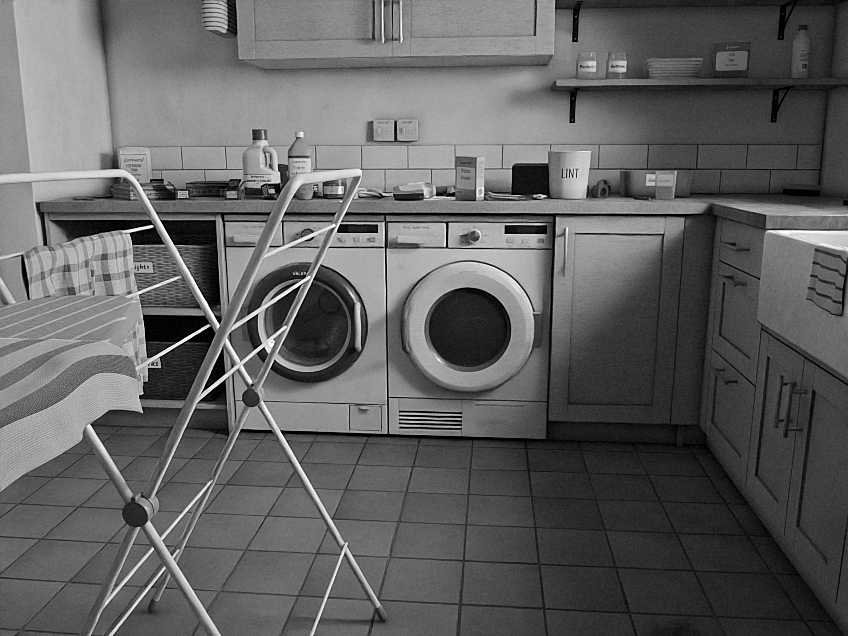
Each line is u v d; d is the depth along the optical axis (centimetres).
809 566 172.7
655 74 282.2
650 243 256.7
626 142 306.9
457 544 206.1
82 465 259.3
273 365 277.1
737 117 300.7
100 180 318.2
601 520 219.7
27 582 187.4
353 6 277.0
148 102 322.2
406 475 251.0
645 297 260.8
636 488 240.3
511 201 257.2
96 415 60.8
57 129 285.6
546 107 307.0
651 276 259.1
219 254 271.6
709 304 257.4
